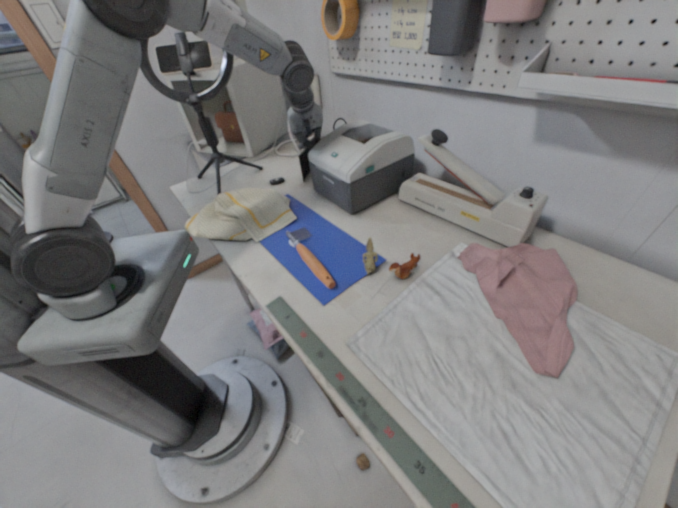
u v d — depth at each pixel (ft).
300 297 1.801
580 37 1.452
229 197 2.522
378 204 2.511
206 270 5.595
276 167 3.283
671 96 1.148
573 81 1.354
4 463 3.378
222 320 4.650
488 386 1.299
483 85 1.913
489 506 1.006
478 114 2.092
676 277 1.673
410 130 2.638
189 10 1.319
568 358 1.328
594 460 1.071
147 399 2.391
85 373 1.869
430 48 1.840
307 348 1.531
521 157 2.009
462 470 1.088
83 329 1.505
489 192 1.921
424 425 1.208
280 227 2.358
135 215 7.453
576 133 1.705
